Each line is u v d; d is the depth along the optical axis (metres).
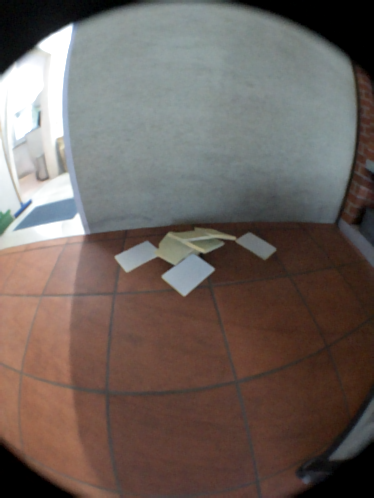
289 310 0.503
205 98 0.497
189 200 0.781
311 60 0.272
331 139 0.587
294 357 0.386
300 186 0.777
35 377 0.305
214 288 0.578
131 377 0.364
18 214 1.061
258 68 0.387
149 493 0.116
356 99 0.345
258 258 0.684
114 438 0.236
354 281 0.573
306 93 0.436
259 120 0.561
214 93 0.483
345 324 0.431
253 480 0.136
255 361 0.394
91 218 0.762
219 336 0.454
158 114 0.526
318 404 0.265
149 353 0.416
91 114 0.470
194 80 0.441
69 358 0.377
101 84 0.391
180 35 0.273
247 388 0.343
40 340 0.397
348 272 0.617
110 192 0.702
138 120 0.530
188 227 0.839
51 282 0.575
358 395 0.227
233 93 0.483
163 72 0.405
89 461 0.163
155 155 0.634
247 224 0.872
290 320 0.476
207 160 0.672
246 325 0.475
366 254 0.686
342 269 0.632
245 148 0.646
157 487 0.136
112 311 0.507
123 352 0.413
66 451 0.164
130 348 0.423
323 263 0.664
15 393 0.235
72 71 0.300
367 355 0.317
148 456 0.211
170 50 0.331
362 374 0.275
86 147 0.555
